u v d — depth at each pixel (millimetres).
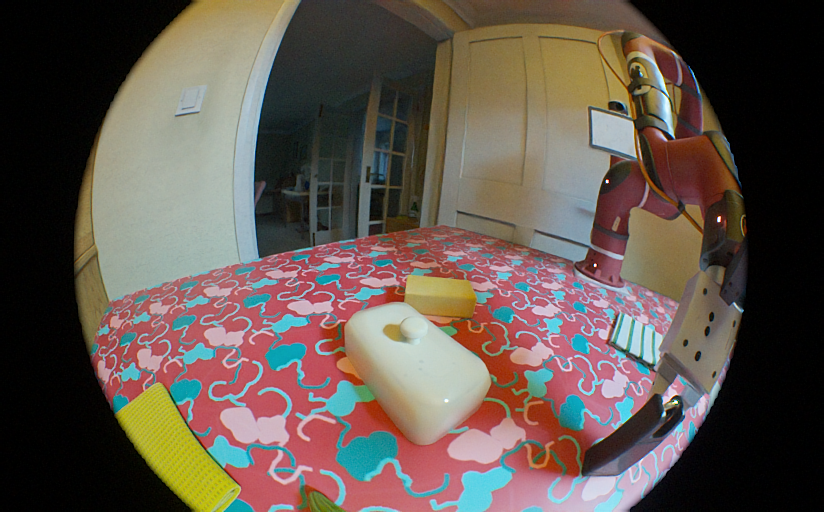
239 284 308
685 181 66
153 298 174
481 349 240
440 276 444
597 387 150
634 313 295
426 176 1217
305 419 127
